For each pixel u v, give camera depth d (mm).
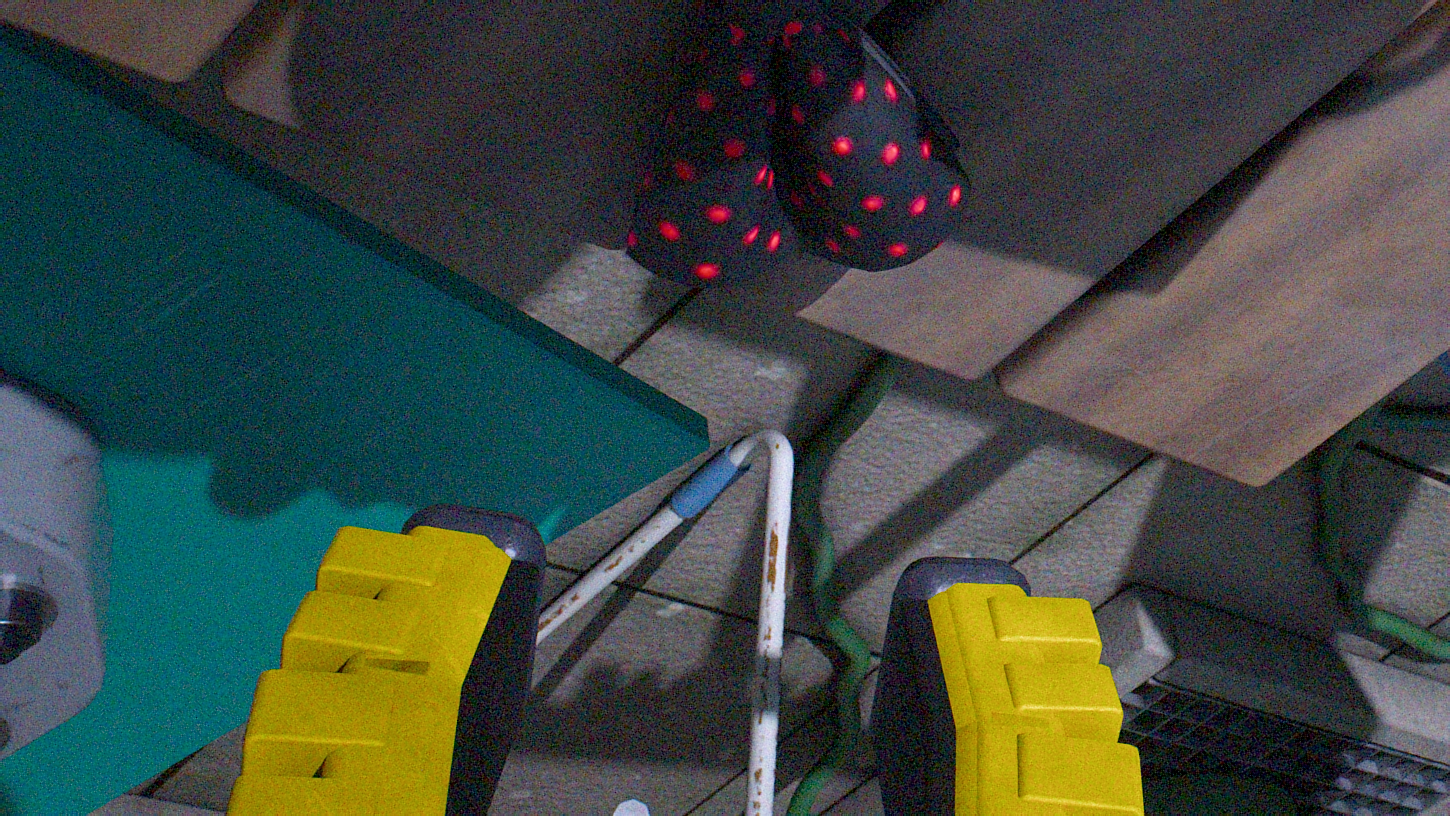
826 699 2047
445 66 427
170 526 718
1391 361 554
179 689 778
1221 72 471
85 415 675
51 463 652
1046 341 526
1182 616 2029
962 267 497
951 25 446
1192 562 2015
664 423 734
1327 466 1910
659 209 437
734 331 1672
